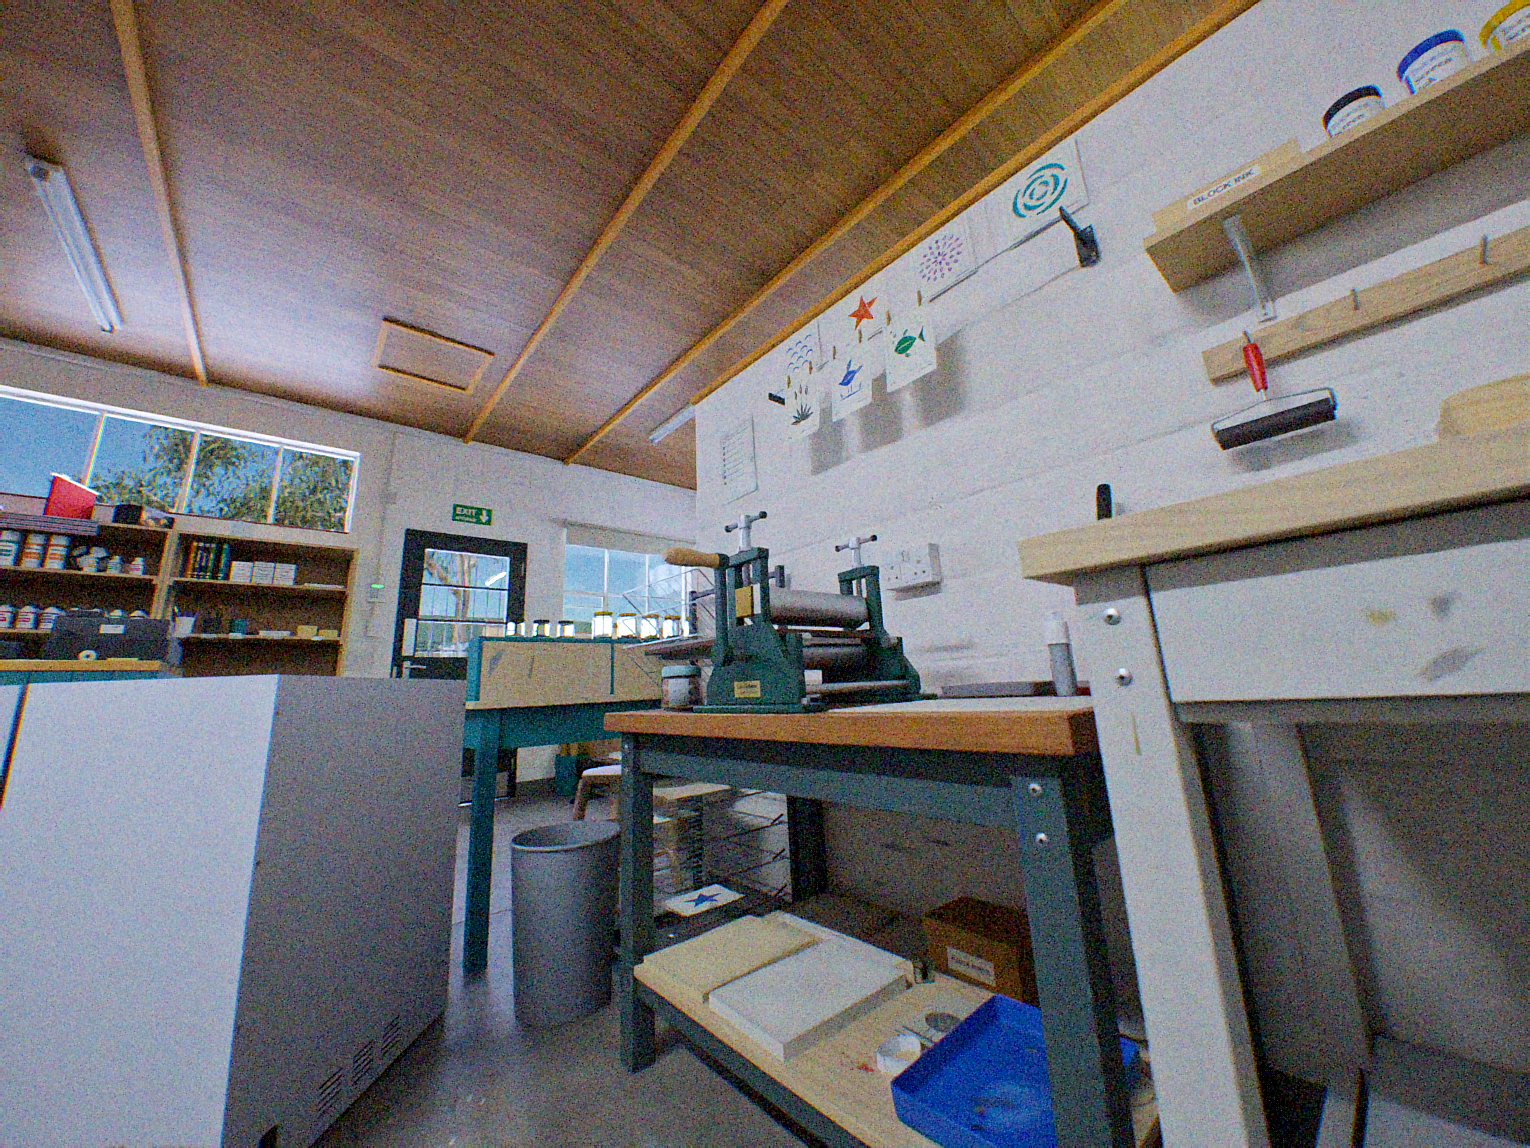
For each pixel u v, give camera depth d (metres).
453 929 1.855
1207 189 0.913
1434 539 0.328
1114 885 1.051
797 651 0.899
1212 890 0.407
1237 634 0.395
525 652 1.813
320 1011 0.970
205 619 3.195
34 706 0.905
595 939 1.363
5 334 3.011
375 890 1.135
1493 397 0.308
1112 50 1.932
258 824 0.874
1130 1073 0.717
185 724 0.906
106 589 3.124
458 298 2.997
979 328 1.421
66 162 2.089
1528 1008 0.676
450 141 2.140
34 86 1.817
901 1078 0.730
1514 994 0.687
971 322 1.441
